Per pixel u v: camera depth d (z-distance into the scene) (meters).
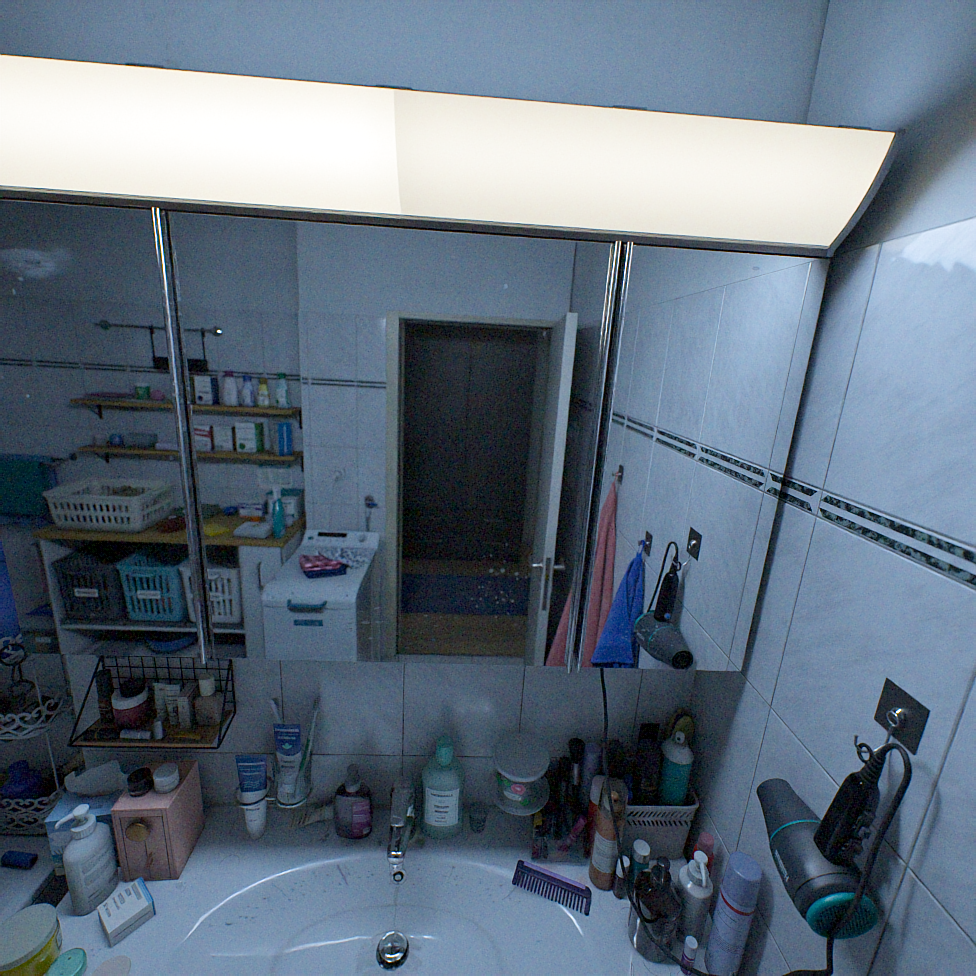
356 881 0.964
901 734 0.552
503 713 1.034
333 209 0.627
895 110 0.608
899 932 0.545
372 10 0.719
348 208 0.628
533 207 0.622
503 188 0.603
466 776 1.072
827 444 0.686
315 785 1.062
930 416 0.536
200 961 0.821
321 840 0.999
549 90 0.754
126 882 0.902
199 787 0.983
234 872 0.929
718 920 0.790
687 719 1.011
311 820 1.023
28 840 1.021
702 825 0.975
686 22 0.739
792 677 0.736
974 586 0.482
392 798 0.960
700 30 0.742
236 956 0.850
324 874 0.952
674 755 0.952
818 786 0.674
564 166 0.584
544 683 1.019
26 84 0.529
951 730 0.499
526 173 0.589
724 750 0.909
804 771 0.702
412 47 0.733
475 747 1.054
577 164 0.582
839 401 0.668
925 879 0.518
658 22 0.737
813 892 0.567
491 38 0.734
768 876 0.770
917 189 0.573
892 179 0.608
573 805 1.024
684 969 0.810
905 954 0.537
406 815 0.921
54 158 0.579
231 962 0.842
